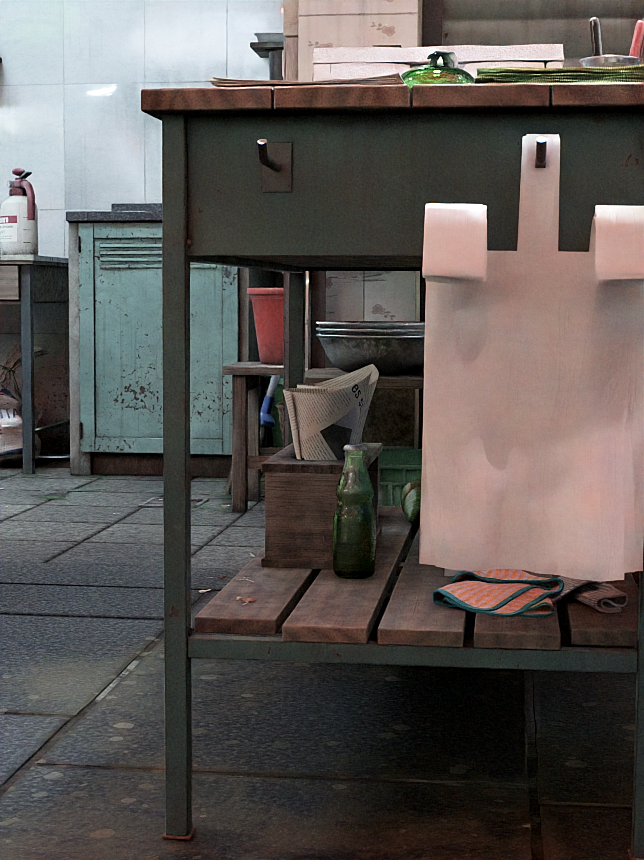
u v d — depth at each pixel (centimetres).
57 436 546.1
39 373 545.0
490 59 246.0
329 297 288.1
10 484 463.5
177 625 158.7
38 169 538.4
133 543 354.7
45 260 491.9
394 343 254.7
